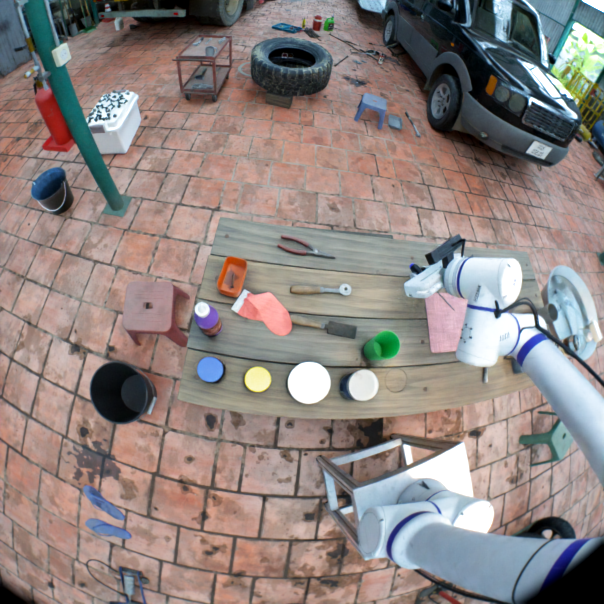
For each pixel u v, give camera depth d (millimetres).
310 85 2540
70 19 4229
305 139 2416
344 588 409
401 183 2183
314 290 782
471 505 290
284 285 808
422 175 2274
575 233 2012
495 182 2351
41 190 1639
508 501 597
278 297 782
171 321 1135
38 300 1282
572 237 1969
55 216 1683
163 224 1750
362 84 3259
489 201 2162
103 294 1398
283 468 929
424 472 542
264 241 898
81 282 1418
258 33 4198
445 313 764
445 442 668
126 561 422
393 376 643
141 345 1255
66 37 4173
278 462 949
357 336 719
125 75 3051
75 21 4235
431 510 326
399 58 4173
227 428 1044
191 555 541
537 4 5354
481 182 2319
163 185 1958
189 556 534
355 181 2143
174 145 2241
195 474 866
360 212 1951
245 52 3597
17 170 1926
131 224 1726
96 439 877
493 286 428
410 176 2247
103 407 862
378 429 1060
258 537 662
